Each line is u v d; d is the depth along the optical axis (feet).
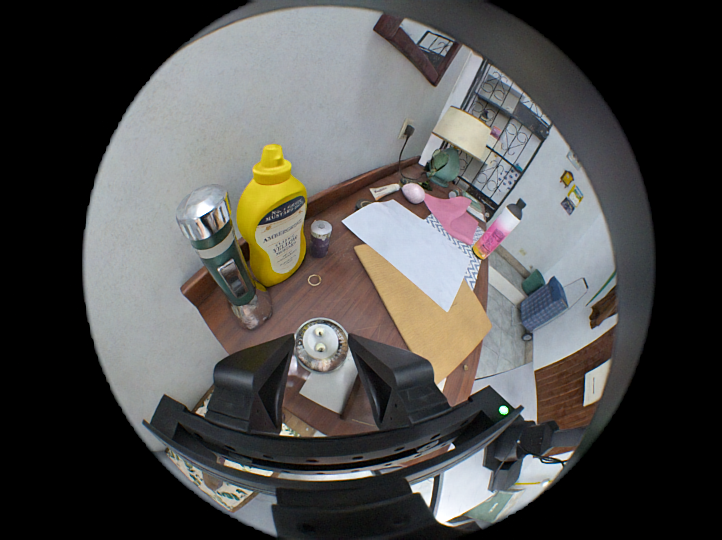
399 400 0.189
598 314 1.604
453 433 0.176
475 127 1.501
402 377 0.208
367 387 0.302
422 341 0.844
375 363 0.269
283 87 0.422
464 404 0.178
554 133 2.265
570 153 2.194
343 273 0.982
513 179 4.179
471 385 0.751
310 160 0.917
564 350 2.513
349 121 0.931
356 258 1.073
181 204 0.227
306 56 0.348
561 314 3.191
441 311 0.985
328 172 1.152
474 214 2.185
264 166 0.432
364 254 1.085
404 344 0.827
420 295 1.013
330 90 0.617
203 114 0.244
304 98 0.551
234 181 0.568
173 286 0.467
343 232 1.176
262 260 0.646
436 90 1.516
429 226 1.521
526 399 0.998
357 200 1.463
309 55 0.351
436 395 0.190
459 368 0.806
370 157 1.520
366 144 1.304
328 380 0.625
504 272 5.432
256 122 0.464
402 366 0.225
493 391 0.181
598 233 2.304
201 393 0.836
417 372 0.216
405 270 1.097
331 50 0.386
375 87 0.825
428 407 0.173
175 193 0.328
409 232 1.357
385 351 0.292
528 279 5.054
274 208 0.510
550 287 3.707
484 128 1.488
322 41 0.309
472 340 0.923
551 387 2.202
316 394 0.571
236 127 0.404
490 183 4.857
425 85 1.240
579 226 3.211
